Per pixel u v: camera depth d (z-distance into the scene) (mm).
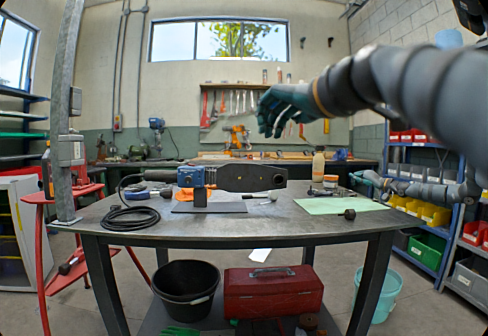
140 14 2810
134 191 894
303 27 2977
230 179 691
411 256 1559
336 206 706
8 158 1530
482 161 62
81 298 1190
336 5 2947
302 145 3197
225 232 507
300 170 3240
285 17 2944
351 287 1445
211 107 3027
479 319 745
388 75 131
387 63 135
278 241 567
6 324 700
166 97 3006
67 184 492
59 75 438
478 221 1060
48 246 1454
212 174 681
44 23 1936
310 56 3040
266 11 2918
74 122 2954
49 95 2367
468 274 945
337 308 1235
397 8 1834
